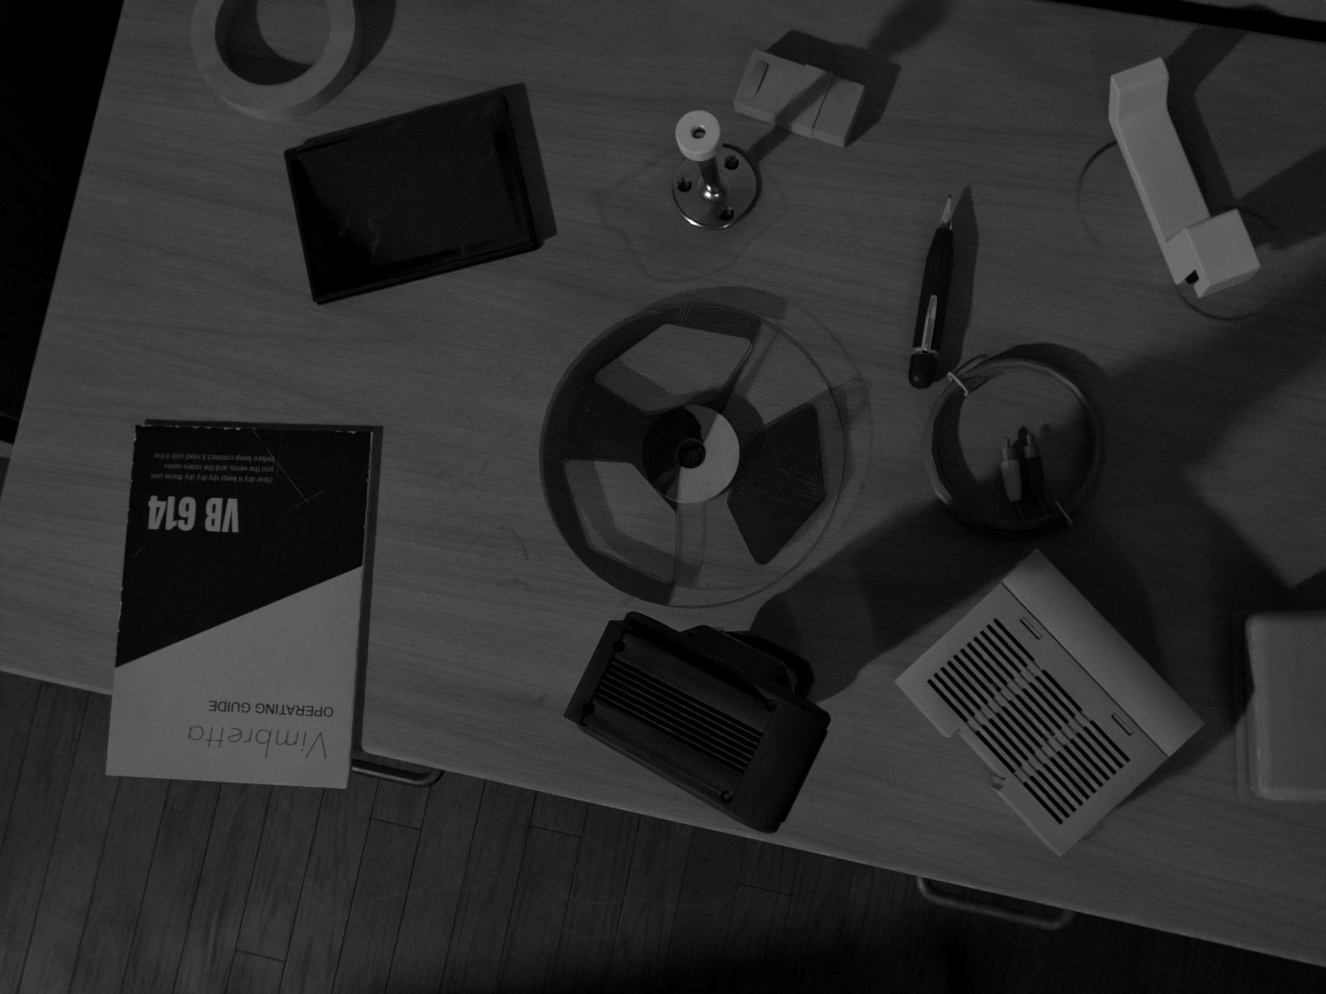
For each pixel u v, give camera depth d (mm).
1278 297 968
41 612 1030
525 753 986
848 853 958
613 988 1772
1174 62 991
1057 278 983
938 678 955
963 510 962
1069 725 894
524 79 1035
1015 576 906
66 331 1050
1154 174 971
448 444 1014
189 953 1828
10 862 1863
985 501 973
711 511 991
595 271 1016
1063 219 987
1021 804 892
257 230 1044
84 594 1029
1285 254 970
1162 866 938
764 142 1013
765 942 1759
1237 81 985
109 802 1858
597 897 1785
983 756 905
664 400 1002
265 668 1005
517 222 1014
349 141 1033
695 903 1772
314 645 1003
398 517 1012
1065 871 944
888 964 1742
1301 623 905
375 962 1803
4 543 1039
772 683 647
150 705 1011
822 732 628
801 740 623
